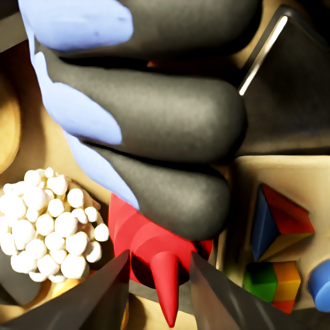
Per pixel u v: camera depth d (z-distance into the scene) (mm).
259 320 92
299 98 272
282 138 286
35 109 304
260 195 285
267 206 270
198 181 93
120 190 108
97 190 345
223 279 122
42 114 307
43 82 106
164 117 81
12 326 80
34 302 406
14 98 275
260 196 285
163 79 84
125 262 137
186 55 76
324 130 286
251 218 304
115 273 124
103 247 376
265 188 289
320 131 286
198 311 133
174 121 81
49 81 101
